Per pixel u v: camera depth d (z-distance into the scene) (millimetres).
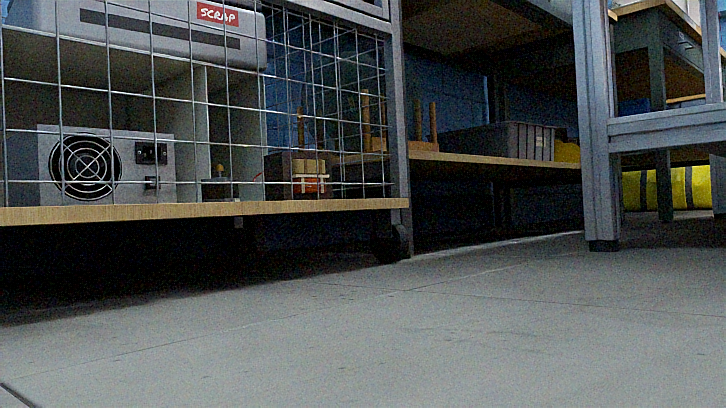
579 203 2983
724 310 434
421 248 1270
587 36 981
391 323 445
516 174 1770
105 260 1124
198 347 396
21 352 411
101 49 818
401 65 1030
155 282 836
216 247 1316
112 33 817
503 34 1728
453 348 357
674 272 662
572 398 256
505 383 282
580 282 620
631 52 1992
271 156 882
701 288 540
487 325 420
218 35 931
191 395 288
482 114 2281
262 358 356
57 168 574
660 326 389
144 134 632
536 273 717
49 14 763
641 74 2350
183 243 1253
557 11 1548
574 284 607
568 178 2037
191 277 883
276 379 309
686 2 2622
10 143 620
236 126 1072
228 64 948
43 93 1021
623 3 2820
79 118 1065
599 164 961
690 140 866
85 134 568
